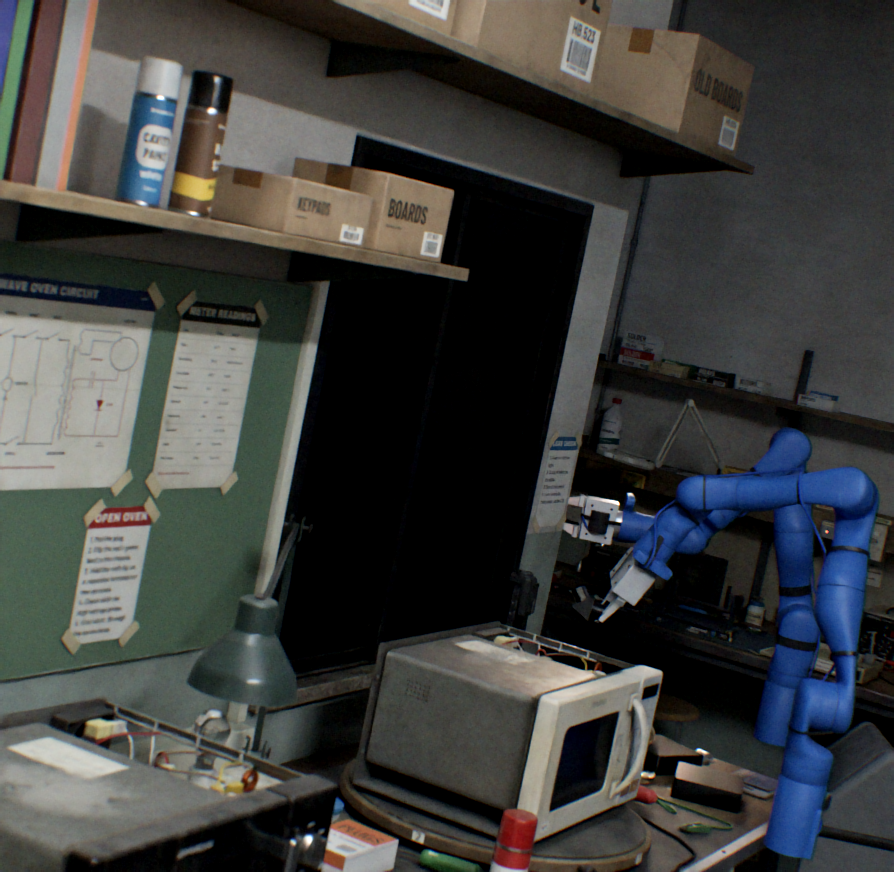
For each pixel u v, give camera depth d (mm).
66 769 2171
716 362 6248
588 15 3092
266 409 2960
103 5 2429
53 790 2086
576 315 3963
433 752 2992
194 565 2882
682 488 3586
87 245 2510
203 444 2827
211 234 2288
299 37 2833
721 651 5520
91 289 2512
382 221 2720
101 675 2761
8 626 2522
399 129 3152
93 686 2750
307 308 2998
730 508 3567
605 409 6449
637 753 3145
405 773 3022
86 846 1892
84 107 2441
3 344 2384
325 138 2960
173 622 2867
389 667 3033
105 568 2682
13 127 2018
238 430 2902
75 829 1977
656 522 3637
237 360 2855
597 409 6444
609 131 3557
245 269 2848
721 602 6224
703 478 3578
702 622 5786
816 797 3332
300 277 2939
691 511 3646
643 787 3469
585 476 6468
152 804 2109
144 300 2619
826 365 6060
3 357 2390
